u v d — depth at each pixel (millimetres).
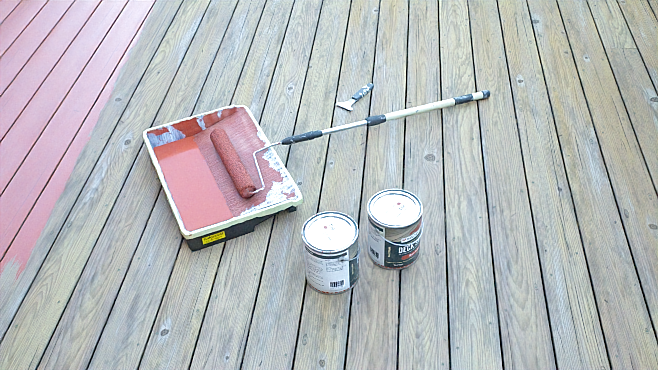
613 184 2422
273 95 2907
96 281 2187
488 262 2181
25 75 3101
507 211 2346
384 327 2013
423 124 2720
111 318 2076
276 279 2164
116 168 2594
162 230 2343
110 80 3042
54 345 2012
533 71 2965
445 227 2309
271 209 2277
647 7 3330
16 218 2414
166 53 3192
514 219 2316
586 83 2881
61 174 2582
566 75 2932
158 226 2358
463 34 3212
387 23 3316
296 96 2895
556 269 2150
